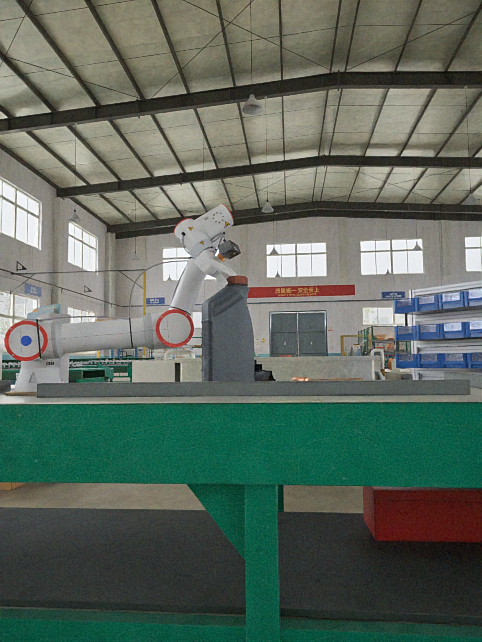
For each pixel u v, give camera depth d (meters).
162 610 1.258
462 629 1.162
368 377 4.363
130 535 1.751
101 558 1.552
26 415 1.244
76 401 1.253
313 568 1.456
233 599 1.275
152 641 1.200
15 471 1.235
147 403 1.218
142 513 2.001
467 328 2.719
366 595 1.289
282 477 1.169
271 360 4.421
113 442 1.216
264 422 1.183
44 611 1.271
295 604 1.246
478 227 27.184
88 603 1.278
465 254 27.237
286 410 1.180
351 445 1.158
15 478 1.234
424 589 1.319
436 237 27.369
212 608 1.245
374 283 27.511
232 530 1.222
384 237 27.657
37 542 1.700
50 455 1.230
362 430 1.159
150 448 1.206
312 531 1.766
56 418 1.236
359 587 1.333
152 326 1.477
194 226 1.586
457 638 1.133
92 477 1.215
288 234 28.219
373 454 1.152
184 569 1.461
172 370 4.546
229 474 1.182
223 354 1.439
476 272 27.005
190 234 1.574
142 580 1.393
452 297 2.956
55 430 1.233
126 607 1.267
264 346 27.851
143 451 1.207
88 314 25.258
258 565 1.175
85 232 25.133
